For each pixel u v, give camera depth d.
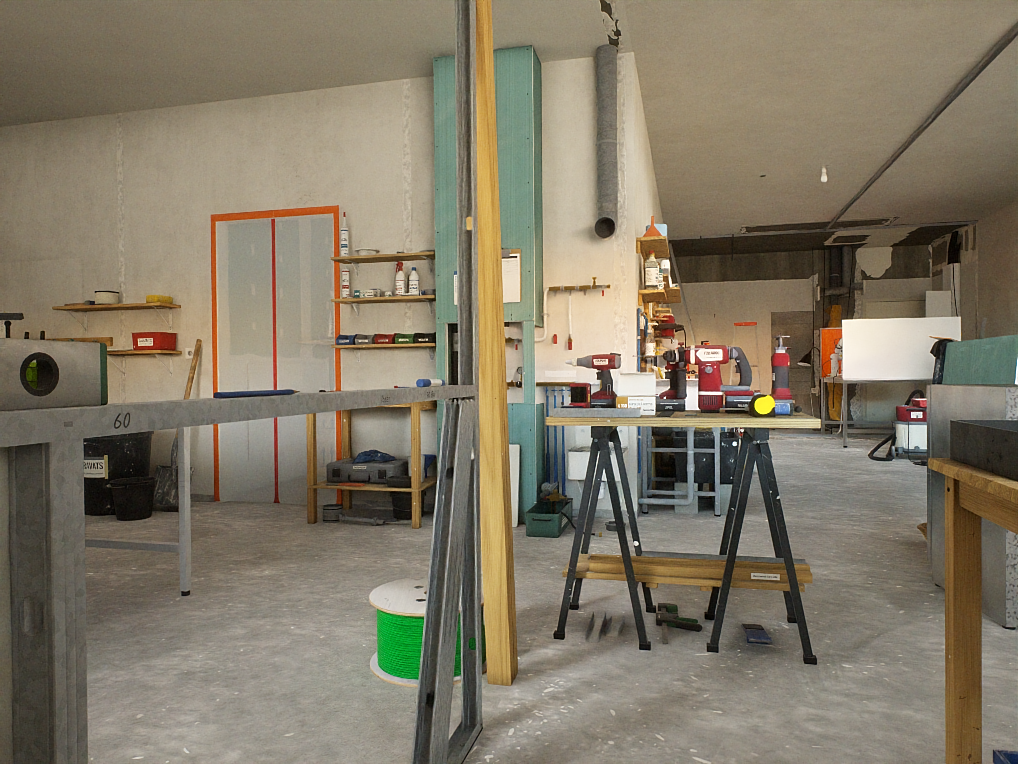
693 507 4.636
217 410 0.819
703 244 11.138
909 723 1.857
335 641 2.466
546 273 4.582
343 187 4.925
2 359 0.577
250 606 2.848
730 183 7.538
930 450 3.073
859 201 8.390
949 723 1.141
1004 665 2.216
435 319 4.771
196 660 2.311
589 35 4.207
